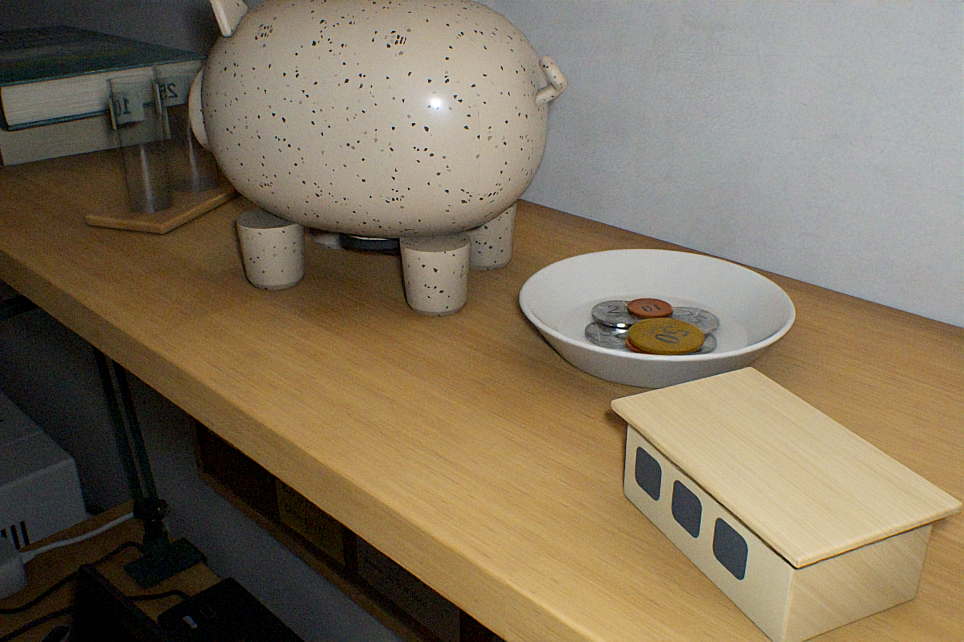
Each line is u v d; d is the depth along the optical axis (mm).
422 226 386
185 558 1030
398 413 327
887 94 383
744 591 234
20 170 607
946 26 360
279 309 407
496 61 364
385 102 357
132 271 448
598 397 336
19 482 1125
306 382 347
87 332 424
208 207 525
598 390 340
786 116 418
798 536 214
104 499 1309
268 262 418
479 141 364
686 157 461
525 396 337
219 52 390
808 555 209
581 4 479
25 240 487
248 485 919
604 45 476
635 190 490
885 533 217
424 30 359
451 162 364
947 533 265
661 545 261
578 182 516
